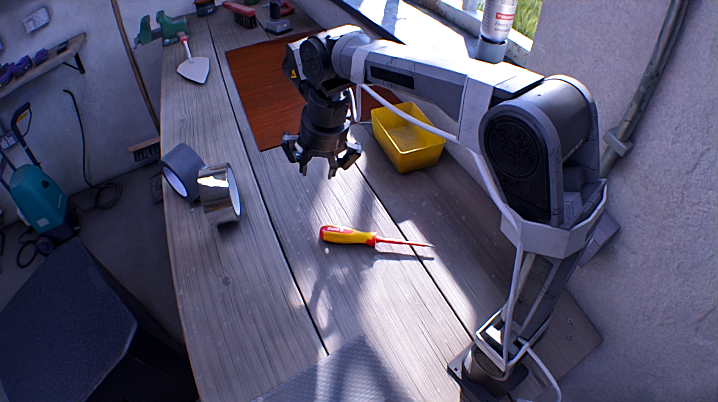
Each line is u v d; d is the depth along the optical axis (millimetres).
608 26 339
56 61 1101
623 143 365
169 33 1237
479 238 641
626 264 424
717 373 257
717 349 263
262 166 762
